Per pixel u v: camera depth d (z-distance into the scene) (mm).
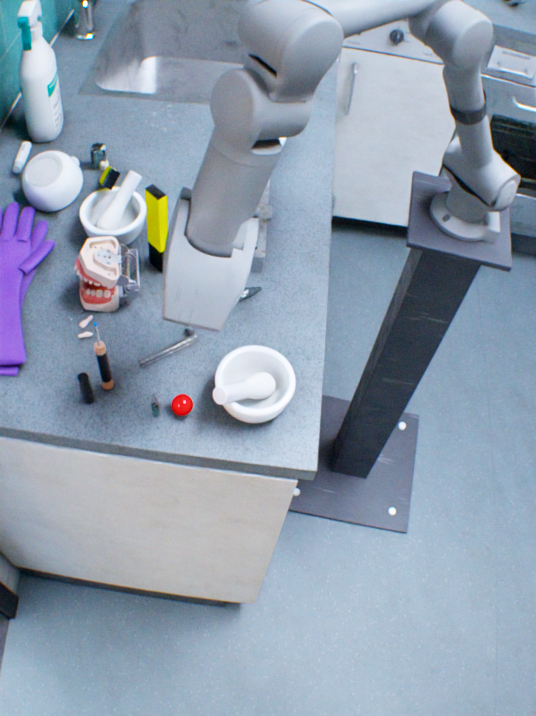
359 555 1710
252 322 952
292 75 521
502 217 1064
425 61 1681
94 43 1307
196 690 1485
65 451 861
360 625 1607
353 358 2038
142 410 863
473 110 773
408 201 2119
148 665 1507
